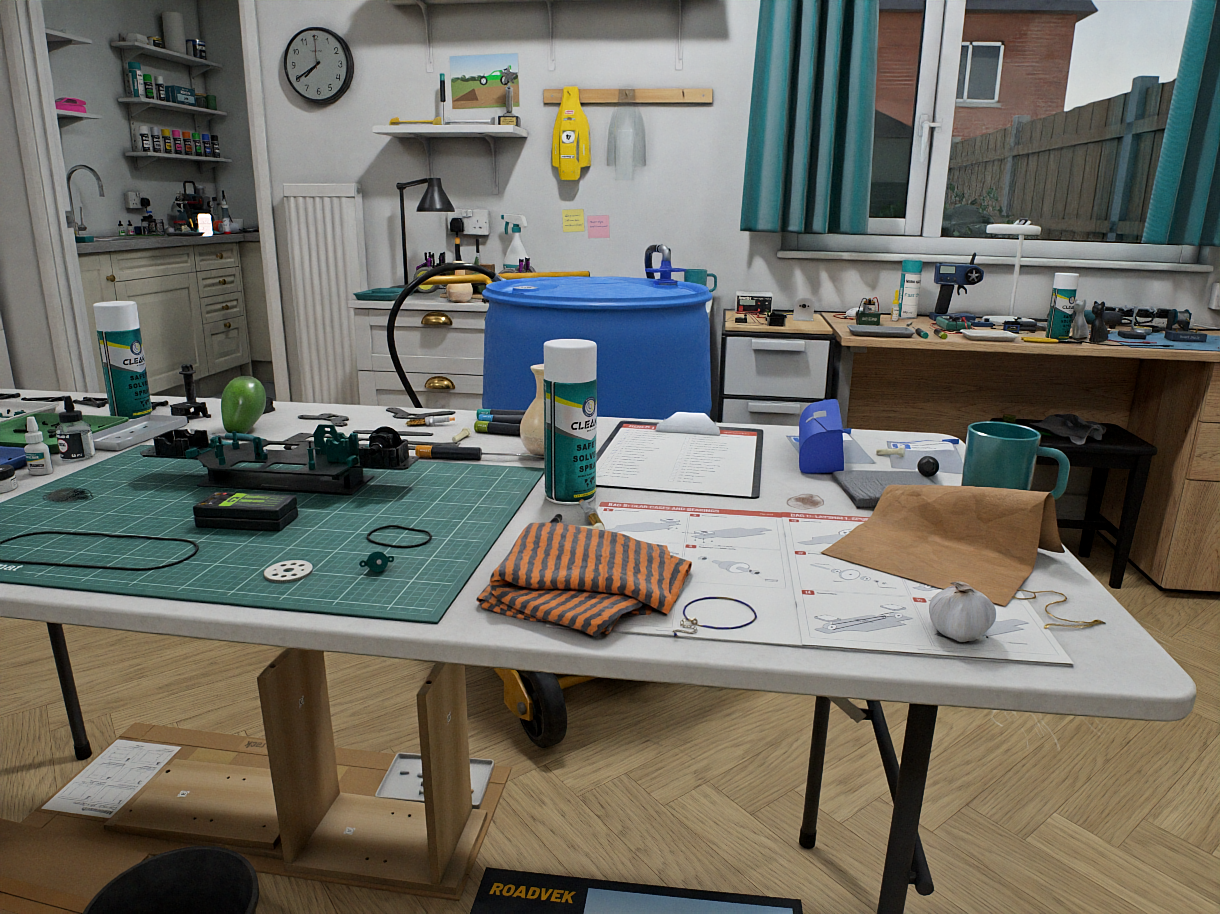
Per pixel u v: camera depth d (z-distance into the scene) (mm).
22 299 3207
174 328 4153
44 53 3009
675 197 2757
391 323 1942
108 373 1247
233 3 4875
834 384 2631
